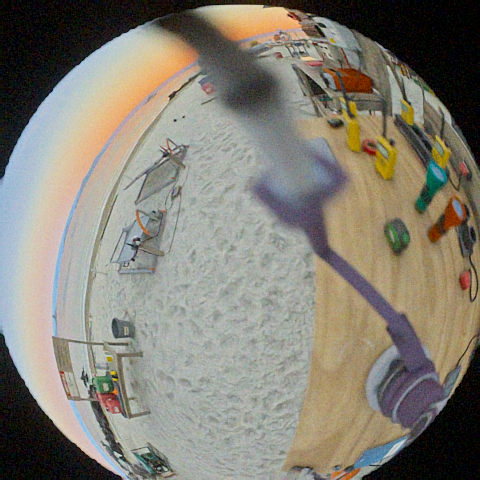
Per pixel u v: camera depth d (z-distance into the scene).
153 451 1.175
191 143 2.401
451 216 0.120
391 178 0.313
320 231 0.169
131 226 2.286
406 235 0.229
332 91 0.454
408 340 0.147
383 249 0.304
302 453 0.209
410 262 0.259
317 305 0.355
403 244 0.240
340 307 0.328
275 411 0.879
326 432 0.220
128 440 1.567
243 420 0.946
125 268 2.333
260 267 1.264
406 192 0.284
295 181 0.095
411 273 0.252
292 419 0.796
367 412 0.194
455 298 0.146
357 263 0.332
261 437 0.817
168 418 1.262
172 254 1.780
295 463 0.192
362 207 0.350
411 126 0.223
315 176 0.099
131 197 3.067
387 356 0.212
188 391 1.255
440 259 0.203
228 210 1.554
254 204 1.435
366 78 0.276
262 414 0.908
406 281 0.256
